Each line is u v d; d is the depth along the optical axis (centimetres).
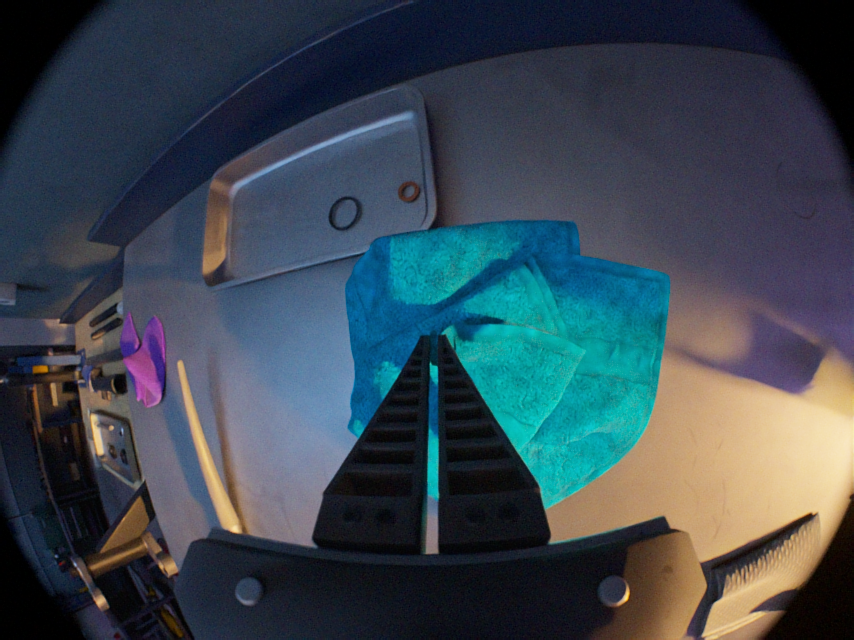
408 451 8.2
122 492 235.5
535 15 15.7
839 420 10.5
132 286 39.0
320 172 25.6
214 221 28.0
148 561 219.2
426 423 9.7
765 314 14.2
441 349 13.2
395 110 22.7
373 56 19.7
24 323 109.4
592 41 17.5
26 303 51.9
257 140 27.4
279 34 17.7
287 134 23.9
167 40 13.6
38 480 213.9
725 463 15.0
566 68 18.8
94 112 16.1
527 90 20.0
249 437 28.3
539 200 19.9
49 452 248.4
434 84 22.4
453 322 16.6
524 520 5.7
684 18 12.0
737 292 15.2
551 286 18.3
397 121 23.3
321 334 25.3
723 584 12.2
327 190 25.3
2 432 174.1
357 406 20.8
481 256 17.6
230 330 29.1
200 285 31.3
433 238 17.4
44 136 14.1
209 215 27.4
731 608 12.1
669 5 11.4
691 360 16.4
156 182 28.1
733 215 15.0
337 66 20.2
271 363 27.1
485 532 5.6
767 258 14.1
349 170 24.6
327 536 5.7
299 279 26.1
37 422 146.7
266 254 27.4
